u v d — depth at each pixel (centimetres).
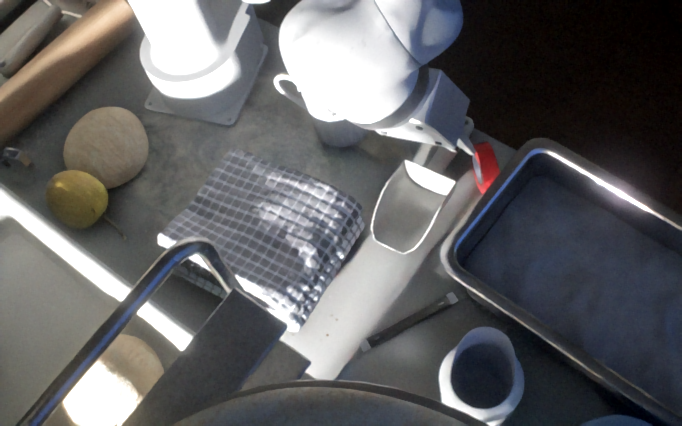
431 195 78.9
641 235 67.4
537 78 190.9
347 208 72.7
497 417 59.5
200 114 87.3
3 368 75.9
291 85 89.0
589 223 68.4
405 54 45.7
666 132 178.1
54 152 89.1
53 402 31.3
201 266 71.6
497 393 67.8
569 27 197.6
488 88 191.4
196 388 37.8
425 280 74.7
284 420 35.1
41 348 76.5
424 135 58.3
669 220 63.7
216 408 35.8
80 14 100.3
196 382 38.0
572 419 66.2
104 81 93.6
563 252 67.2
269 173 75.7
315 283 70.2
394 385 69.9
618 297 64.3
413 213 77.5
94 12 91.6
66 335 76.8
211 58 82.6
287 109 87.3
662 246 66.4
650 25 194.5
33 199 86.2
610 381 57.7
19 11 104.1
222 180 76.5
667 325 62.6
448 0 44.9
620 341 63.0
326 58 45.1
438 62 197.6
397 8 43.9
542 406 67.1
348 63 45.1
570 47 194.3
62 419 72.4
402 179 78.8
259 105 88.2
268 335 38.7
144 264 79.9
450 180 75.9
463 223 66.1
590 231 68.1
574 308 64.8
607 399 66.6
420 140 60.9
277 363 45.7
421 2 43.8
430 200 78.4
